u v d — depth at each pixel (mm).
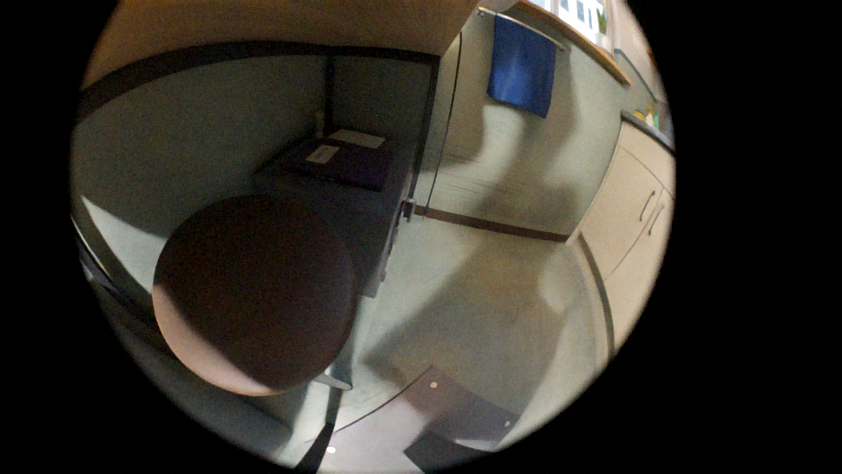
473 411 162
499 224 815
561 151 560
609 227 366
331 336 134
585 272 468
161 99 179
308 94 666
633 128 227
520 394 151
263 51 358
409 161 565
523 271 615
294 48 458
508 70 473
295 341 120
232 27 162
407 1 121
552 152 581
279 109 540
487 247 756
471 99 625
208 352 74
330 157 508
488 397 196
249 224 229
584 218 587
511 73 482
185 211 278
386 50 604
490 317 465
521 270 622
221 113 339
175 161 244
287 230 234
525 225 772
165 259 136
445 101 661
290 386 82
